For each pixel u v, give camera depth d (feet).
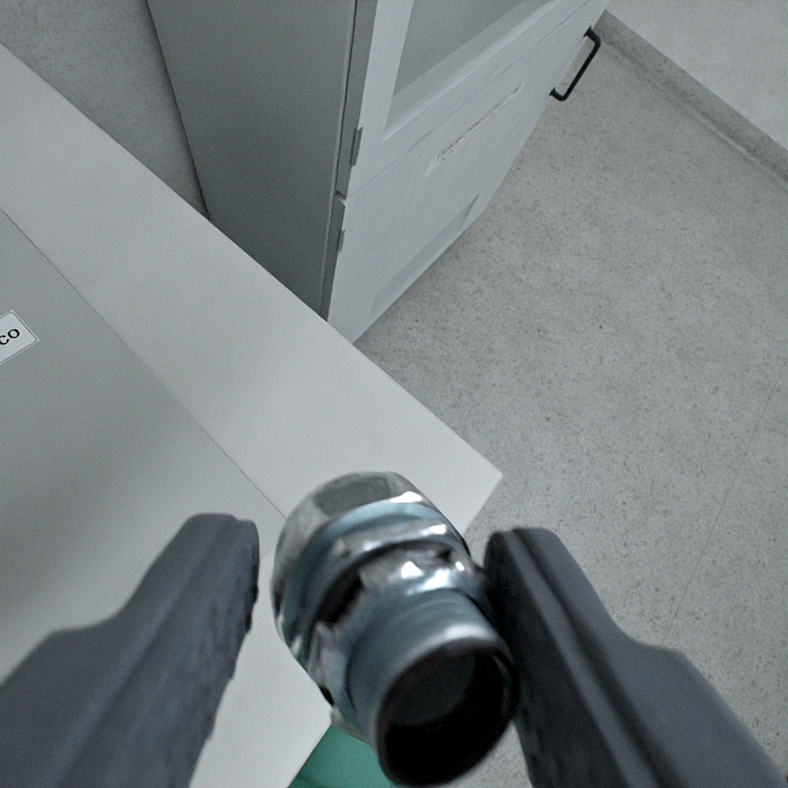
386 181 1.847
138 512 0.901
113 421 0.946
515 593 0.191
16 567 0.833
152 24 1.729
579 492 4.237
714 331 5.224
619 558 4.108
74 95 1.680
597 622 0.164
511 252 4.983
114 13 1.597
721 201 5.985
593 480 4.306
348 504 0.230
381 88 1.297
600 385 4.665
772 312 5.515
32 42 1.461
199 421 0.990
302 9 1.160
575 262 5.126
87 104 1.741
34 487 0.879
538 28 2.041
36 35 1.457
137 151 2.069
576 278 5.054
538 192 5.358
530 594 0.181
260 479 0.977
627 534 4.199
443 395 4.273
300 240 2.119
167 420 0.968
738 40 5.627
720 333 5.233
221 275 1.110
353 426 1.056
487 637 0.169
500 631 0.211
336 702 0.181
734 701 3.902
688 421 4.746
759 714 3.908
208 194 2.429
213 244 1.132
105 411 0.949
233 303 1.093
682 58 6.116
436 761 0.171
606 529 4.173
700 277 5.457
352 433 1.050
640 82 6.456
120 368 0.983
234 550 0.200
